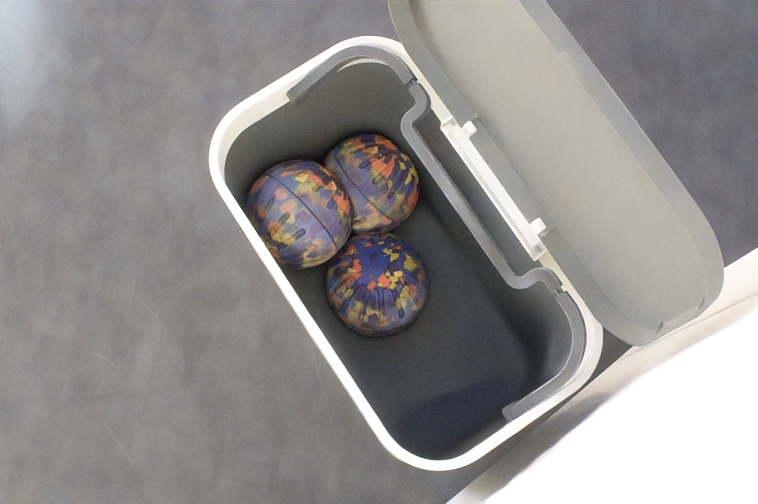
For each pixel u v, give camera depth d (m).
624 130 0.546
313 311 0.944
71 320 1.019
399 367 0.935
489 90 0.691
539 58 0.607
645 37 1.092
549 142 0.655
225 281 1.030
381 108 0.872
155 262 1.033
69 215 1.042
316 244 0.830
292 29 1.088
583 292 0.707
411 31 0.737
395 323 0.879
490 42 0.651
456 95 0.735
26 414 0.999
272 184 0.829
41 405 1.001
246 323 1.022
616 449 0.477
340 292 0.872
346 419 1.003
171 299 1.025
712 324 0.630
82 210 1.043
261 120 0.778
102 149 1.057
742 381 0.390
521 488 0.612
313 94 0.795
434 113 0.781
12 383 1.005
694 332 0.666
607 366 1.018
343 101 0.847
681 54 1.089
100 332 1.017
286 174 0.831
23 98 1.068
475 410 0.928
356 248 0.877
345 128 0.909
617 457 0.454
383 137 0.918
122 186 1.049
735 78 1.084
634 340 0.671
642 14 1.098
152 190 1.049
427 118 0.805
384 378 0.933
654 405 0.511
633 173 0.583
